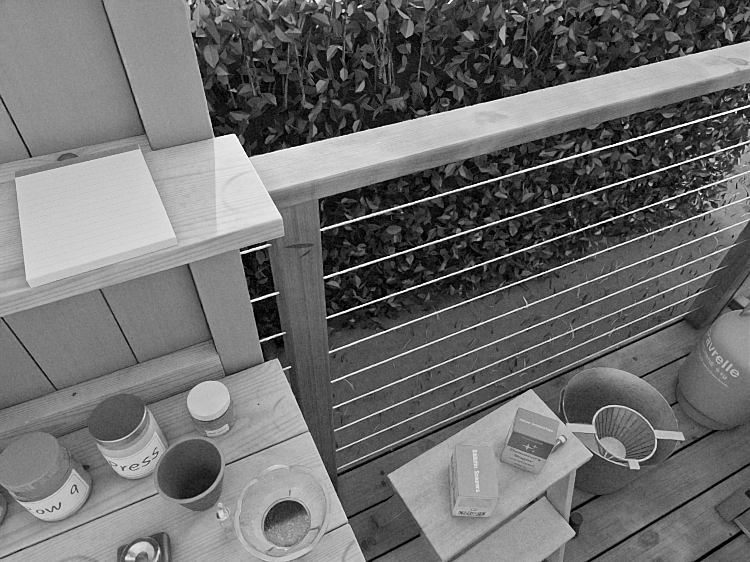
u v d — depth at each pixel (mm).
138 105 476
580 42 1495
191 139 518
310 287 870
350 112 1342
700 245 2361
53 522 634
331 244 1735
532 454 1037
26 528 629
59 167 470
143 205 436
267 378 780
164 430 720
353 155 759
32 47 438
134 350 715
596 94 904
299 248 800
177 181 474
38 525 632
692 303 1962
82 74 468
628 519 1496
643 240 2382
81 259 392
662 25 1505
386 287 1970
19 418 672
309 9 1083
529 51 1563
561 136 1883
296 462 693
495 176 1733
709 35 1693
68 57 454
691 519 1500
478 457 1004
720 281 1830
